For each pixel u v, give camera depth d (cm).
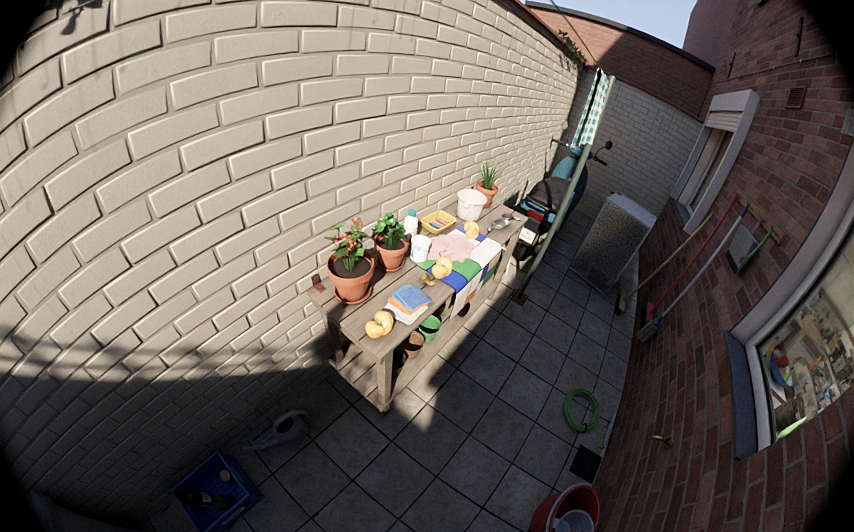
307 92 59.5
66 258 24.1
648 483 73.8
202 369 72.7
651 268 238.8
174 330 58.4
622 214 195.0
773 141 61.1
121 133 27.2
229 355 81.8
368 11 55.0
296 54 50.1
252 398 102.4
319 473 110.0
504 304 213.8
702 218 150.5
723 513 27.3
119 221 34.7
